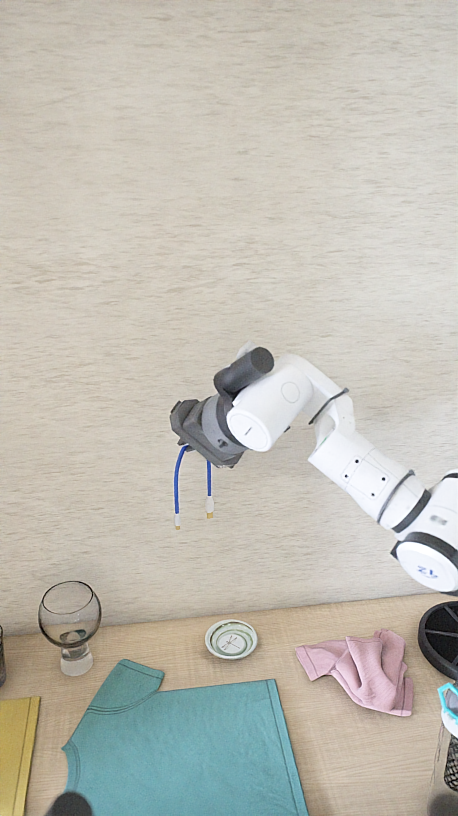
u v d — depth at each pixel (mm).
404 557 781
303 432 1194
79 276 1024
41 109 922
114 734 1086
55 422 1120
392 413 1203
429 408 1209
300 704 1142
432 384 1189
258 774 1022
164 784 1008
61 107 924
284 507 1257
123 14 888
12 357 1063
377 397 1185
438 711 1129
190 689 1165
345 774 1027
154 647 1259
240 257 1046
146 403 1129
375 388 1177
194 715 1118
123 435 1148
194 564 1284
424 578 786
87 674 1202
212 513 1180
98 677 1196
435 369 1177
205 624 1312
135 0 883
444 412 1217
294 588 1343
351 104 974
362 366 1155
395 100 980
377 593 1379
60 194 971
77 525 1211
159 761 1042
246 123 965
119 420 1135
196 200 1001
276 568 1315
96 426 1134
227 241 1033
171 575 1287
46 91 913
